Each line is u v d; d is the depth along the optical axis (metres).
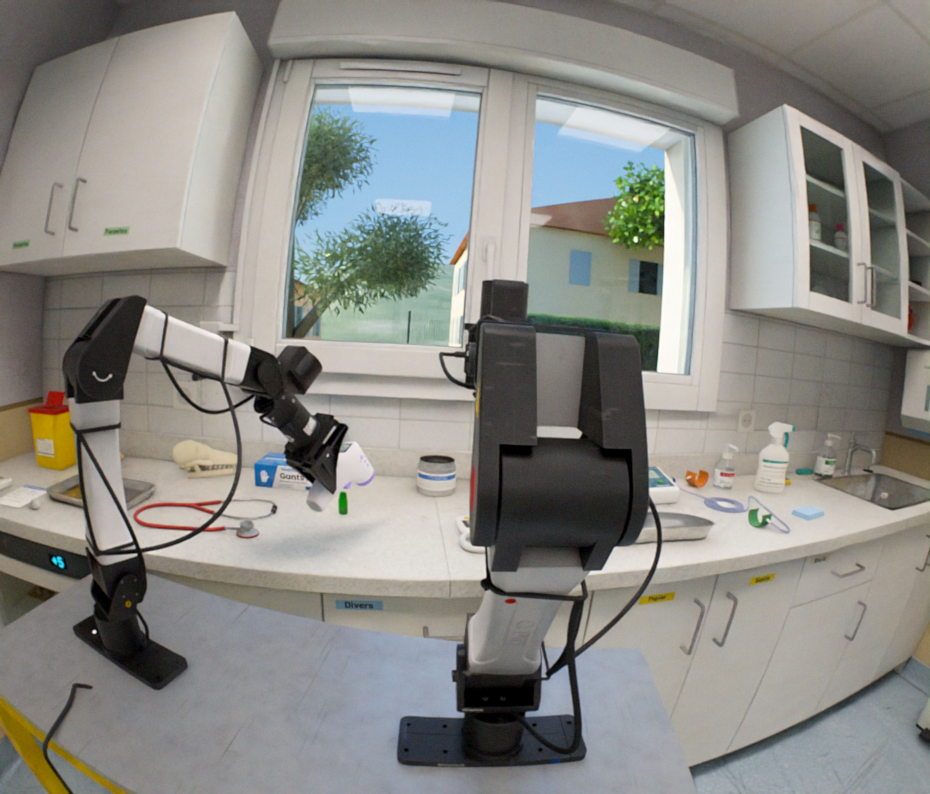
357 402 1.273
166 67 0.756
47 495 0.753
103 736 0.274
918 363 1.339
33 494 0.730
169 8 0.961
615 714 0.456
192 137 0.807
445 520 1.015
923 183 1.307
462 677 0.390
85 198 0.770
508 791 0.341
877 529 0.950
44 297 1.041
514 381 0.242
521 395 0.240
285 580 0.706
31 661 0.316
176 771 0.276
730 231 1.398
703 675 0.919
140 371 1.148
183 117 0.793
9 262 0.736
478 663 0.356
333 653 0.543
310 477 0.767
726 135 1.353
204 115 0.819
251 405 1.224
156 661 0.420
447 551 0.859
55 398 0.944
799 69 1.287
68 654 0.367
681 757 0.371
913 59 0.854
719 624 0.898
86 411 0.375
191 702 0.383
